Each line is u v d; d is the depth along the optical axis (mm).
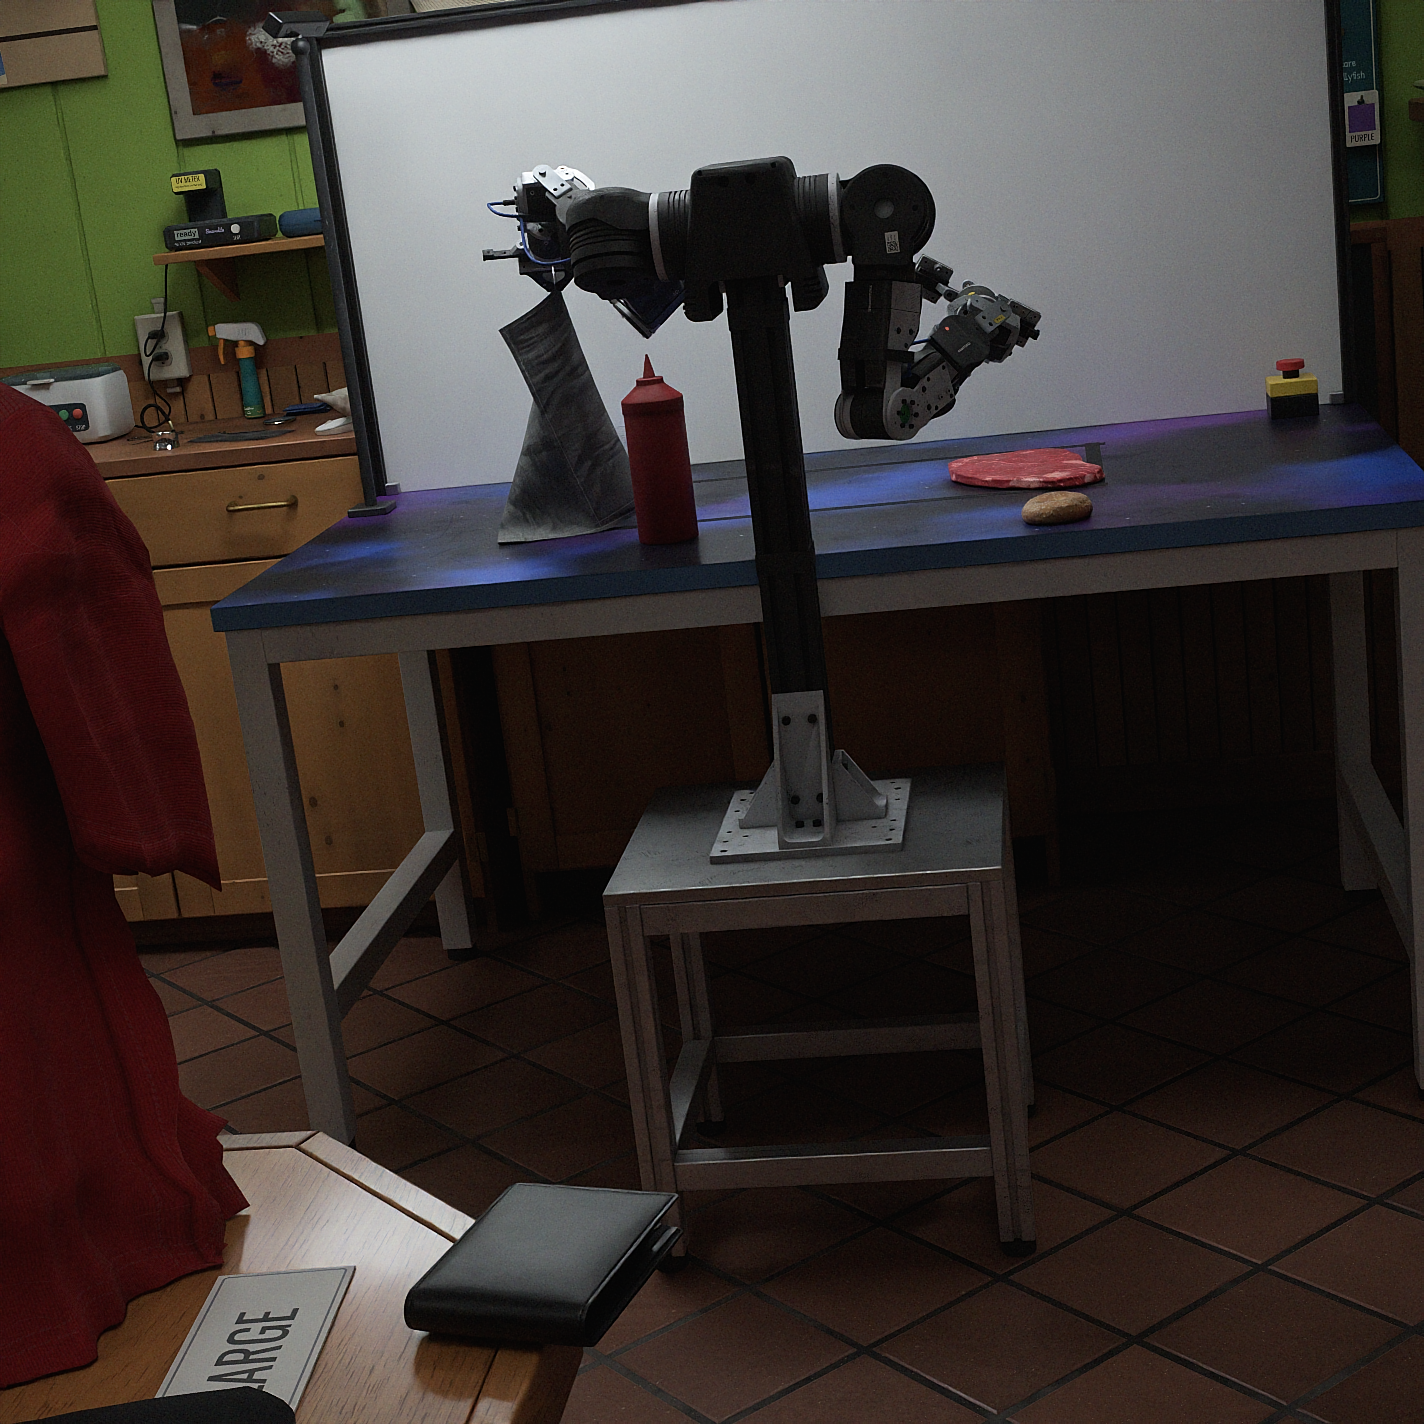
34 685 987
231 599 3007
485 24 3515
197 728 3932
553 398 3127
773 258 2565
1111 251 3489
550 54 3515
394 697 3873
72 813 1021
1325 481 2919
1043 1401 2401
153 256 3988
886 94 3469
